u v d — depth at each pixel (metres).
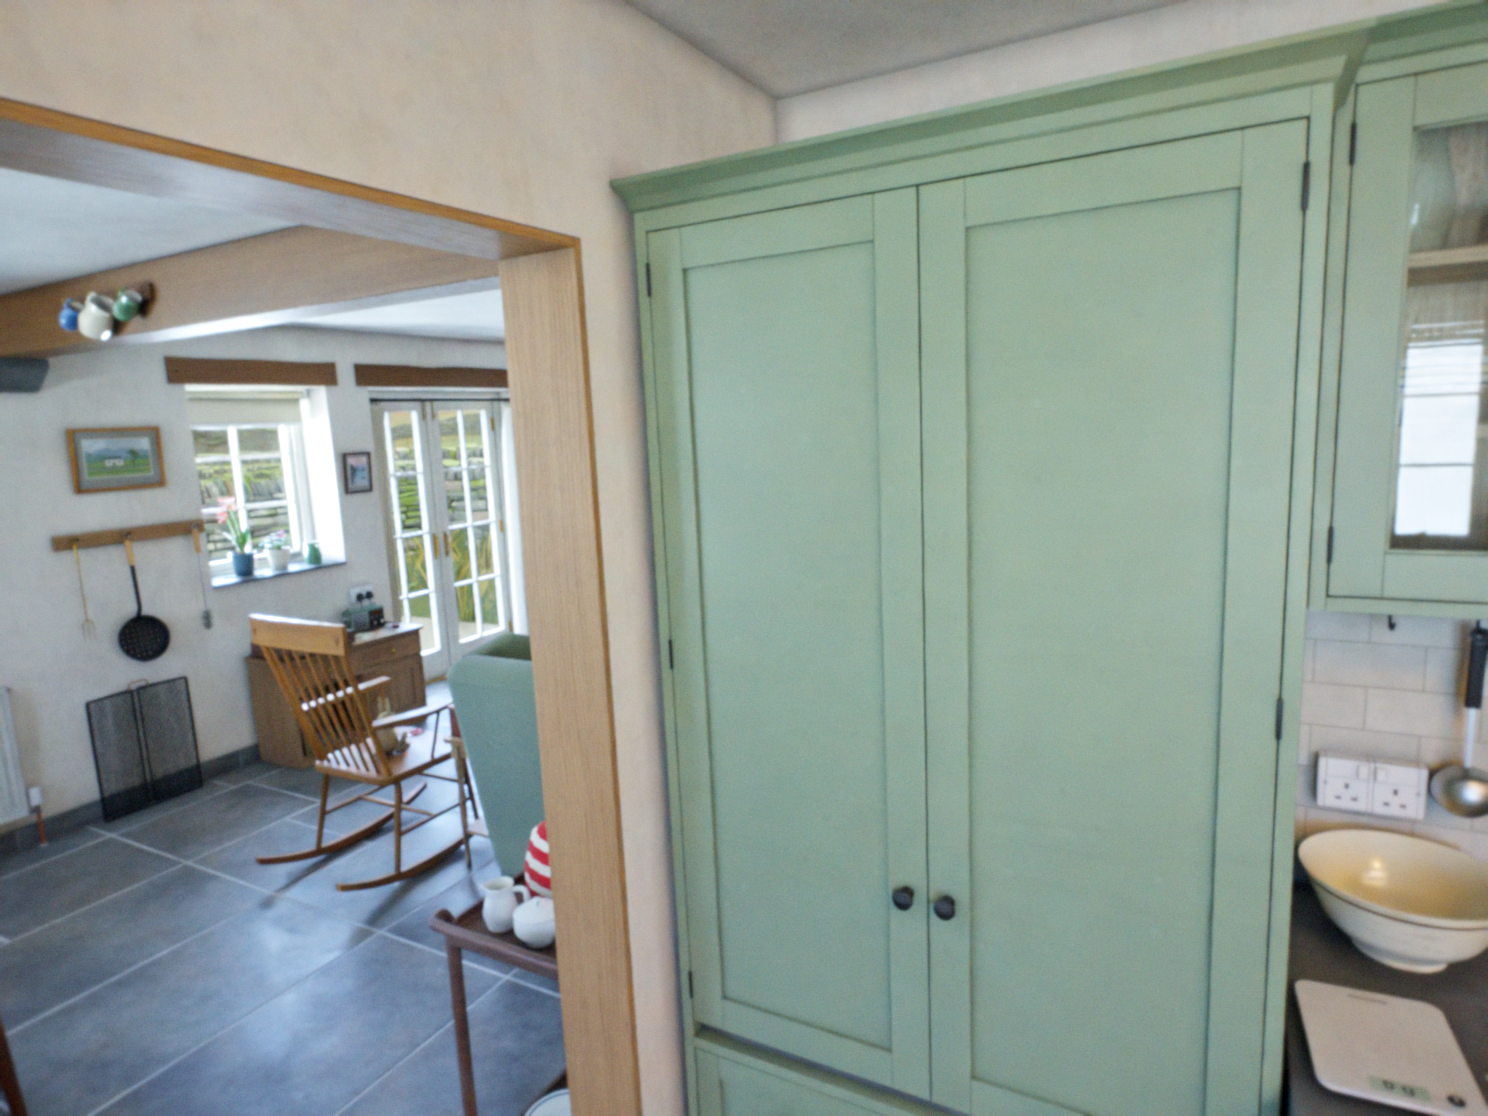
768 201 1.242
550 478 1.354
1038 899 1.219
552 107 1.214
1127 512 1.087
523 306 1.327
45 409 3.960
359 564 5.426
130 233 2.658
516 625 6.857
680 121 1.493
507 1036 2.574
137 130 0.761
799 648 1.340
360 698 3.294
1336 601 1.200
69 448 4.027
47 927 3.279
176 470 4.463
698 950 1.520
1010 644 1.183
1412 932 1.231
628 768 1.424
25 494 3.905
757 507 1.337
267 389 5.157
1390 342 1.128
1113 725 1.135
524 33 1.162
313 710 3.491
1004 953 1.256
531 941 1.772
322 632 3.209
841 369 1.238
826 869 1.379
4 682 3.861
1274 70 0.933
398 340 5.623
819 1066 1.463
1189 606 1.070
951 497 1.182
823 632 1.316
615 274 1.350
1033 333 1.107
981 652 1.204
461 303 4.418
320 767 3.608
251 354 4.784
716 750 1.445
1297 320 0.966
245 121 0.841
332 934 3.145
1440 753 1.420
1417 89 1.077
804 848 1.392
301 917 3.267
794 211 1.227
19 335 3.551
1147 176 1.014
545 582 1.392
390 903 3.335
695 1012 1.546
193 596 4.558
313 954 3.029
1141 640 1.102
